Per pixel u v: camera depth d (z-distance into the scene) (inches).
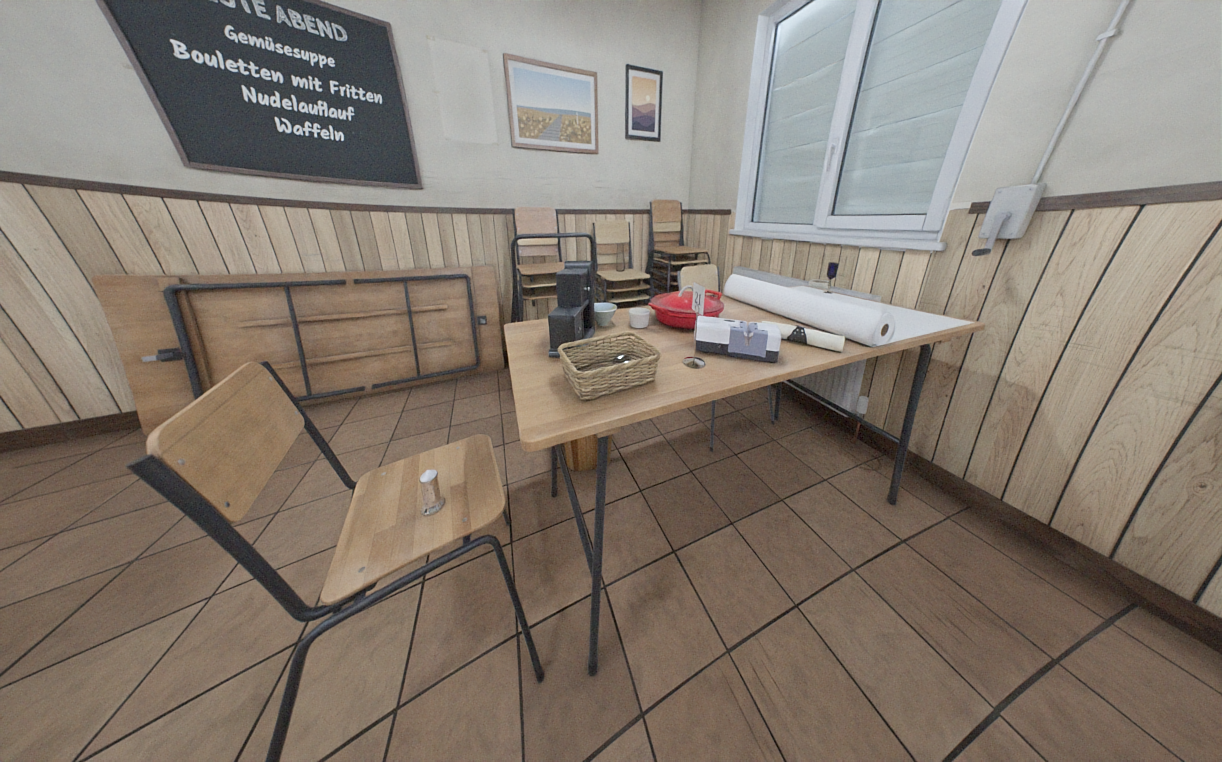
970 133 58.26
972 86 57.97
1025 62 51.89
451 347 99.04
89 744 38.87
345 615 27.22
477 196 96.15
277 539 54.40
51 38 68.66
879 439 71.43
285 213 81.66
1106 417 49.05
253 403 29.27
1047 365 51.93
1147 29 45.63
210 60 73.03
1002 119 53.53
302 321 84.44
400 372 94.40
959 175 59.87
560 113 99.61
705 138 113.76
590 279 44.94
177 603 48.24
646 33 105.20
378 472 39.19
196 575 51.06
